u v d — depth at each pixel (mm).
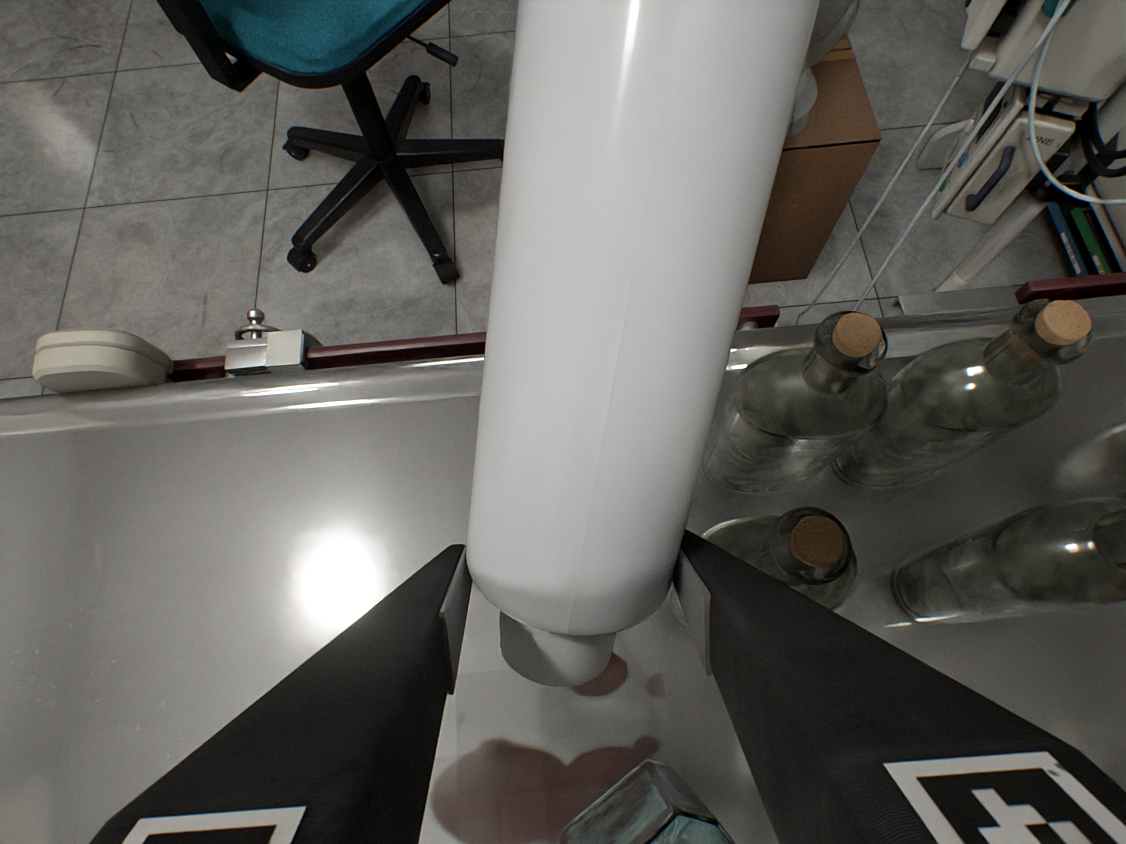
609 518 125
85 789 370
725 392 435
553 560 130
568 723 369
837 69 1221
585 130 100
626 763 359
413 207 1560
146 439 445
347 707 91
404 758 91
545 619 136
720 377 126
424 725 105
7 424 449
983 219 662
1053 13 456
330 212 1574
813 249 1458
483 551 141
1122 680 362
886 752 73
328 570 406
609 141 99
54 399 448
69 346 424
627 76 95
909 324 435
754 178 107
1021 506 398
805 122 1179
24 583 413
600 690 373
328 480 427
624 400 115
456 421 438
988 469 408
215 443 441
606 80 96
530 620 137
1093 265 1365
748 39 94
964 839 62
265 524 419
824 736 79
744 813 349
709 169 101
